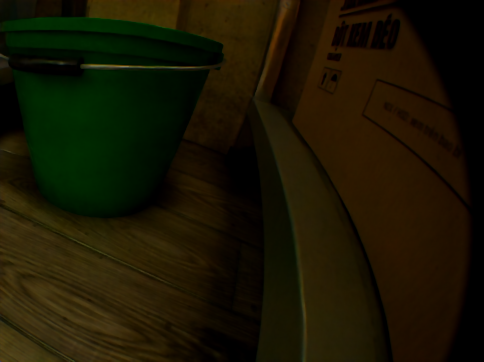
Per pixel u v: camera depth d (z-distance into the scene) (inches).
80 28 6.33
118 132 9.61
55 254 11.89
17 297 10.08
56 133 10.30
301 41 11.55
